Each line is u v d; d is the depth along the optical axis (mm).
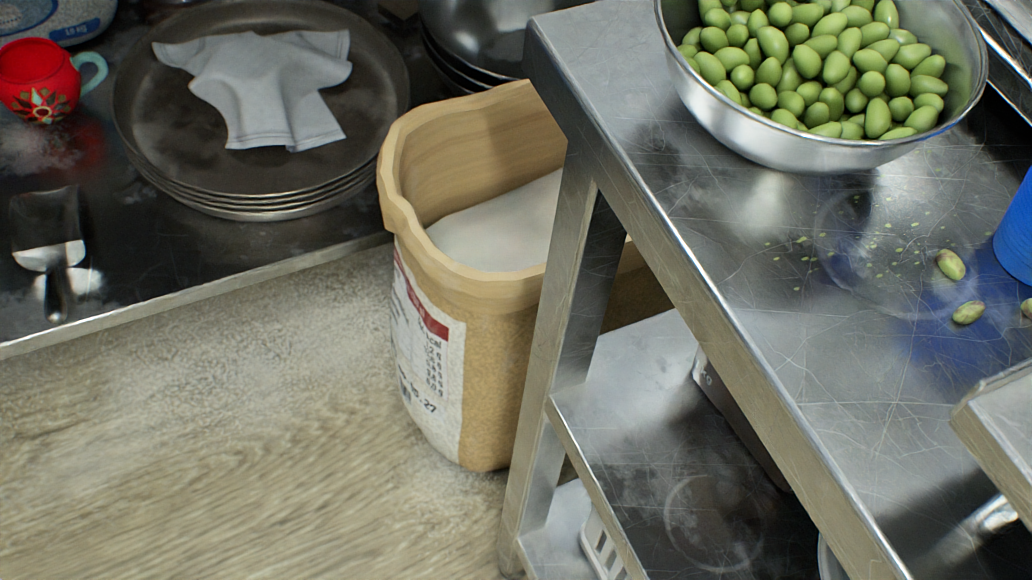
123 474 1235
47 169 1288
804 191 479
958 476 396
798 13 488
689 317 463
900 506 385
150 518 1206
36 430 1256
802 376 416
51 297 1125
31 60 1335
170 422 1281
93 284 1194
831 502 398
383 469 1277
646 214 471
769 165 448
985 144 513
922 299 447
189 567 1177
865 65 469
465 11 1442
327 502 1243
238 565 1185
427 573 1205
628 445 779
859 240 464
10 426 1254
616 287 1036
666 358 830
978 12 519
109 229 1243
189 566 1177
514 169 1165
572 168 601
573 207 619
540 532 1074
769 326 429
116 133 1337
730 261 448
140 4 1490
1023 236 443
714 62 469
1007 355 434
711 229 458
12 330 1145
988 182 496
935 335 436
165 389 1309
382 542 1221
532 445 883
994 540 377
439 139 1049
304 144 1313
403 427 1316
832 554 637
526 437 894
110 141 1327
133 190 1284
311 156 1305
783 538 747
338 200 1287
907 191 486
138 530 1196
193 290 1209
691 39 486
